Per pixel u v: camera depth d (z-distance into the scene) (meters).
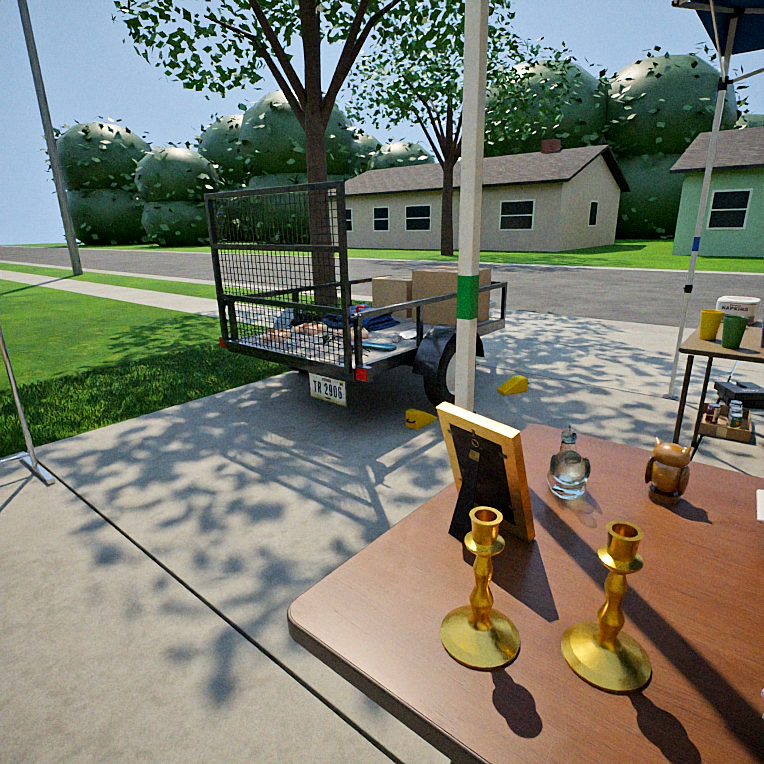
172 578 1.738
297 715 1.241
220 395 3.639
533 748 0.435
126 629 1.518
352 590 0.629
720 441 2.734
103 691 1.314
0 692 1.314
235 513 2.130
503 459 0.663
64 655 1.428
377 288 4.247
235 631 1.505
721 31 2.730
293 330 3.704
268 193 2.691
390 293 4.156
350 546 1.897
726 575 0.642
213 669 1.375
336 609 0.598
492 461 0.686
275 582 1.711
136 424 3.124
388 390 3.683
